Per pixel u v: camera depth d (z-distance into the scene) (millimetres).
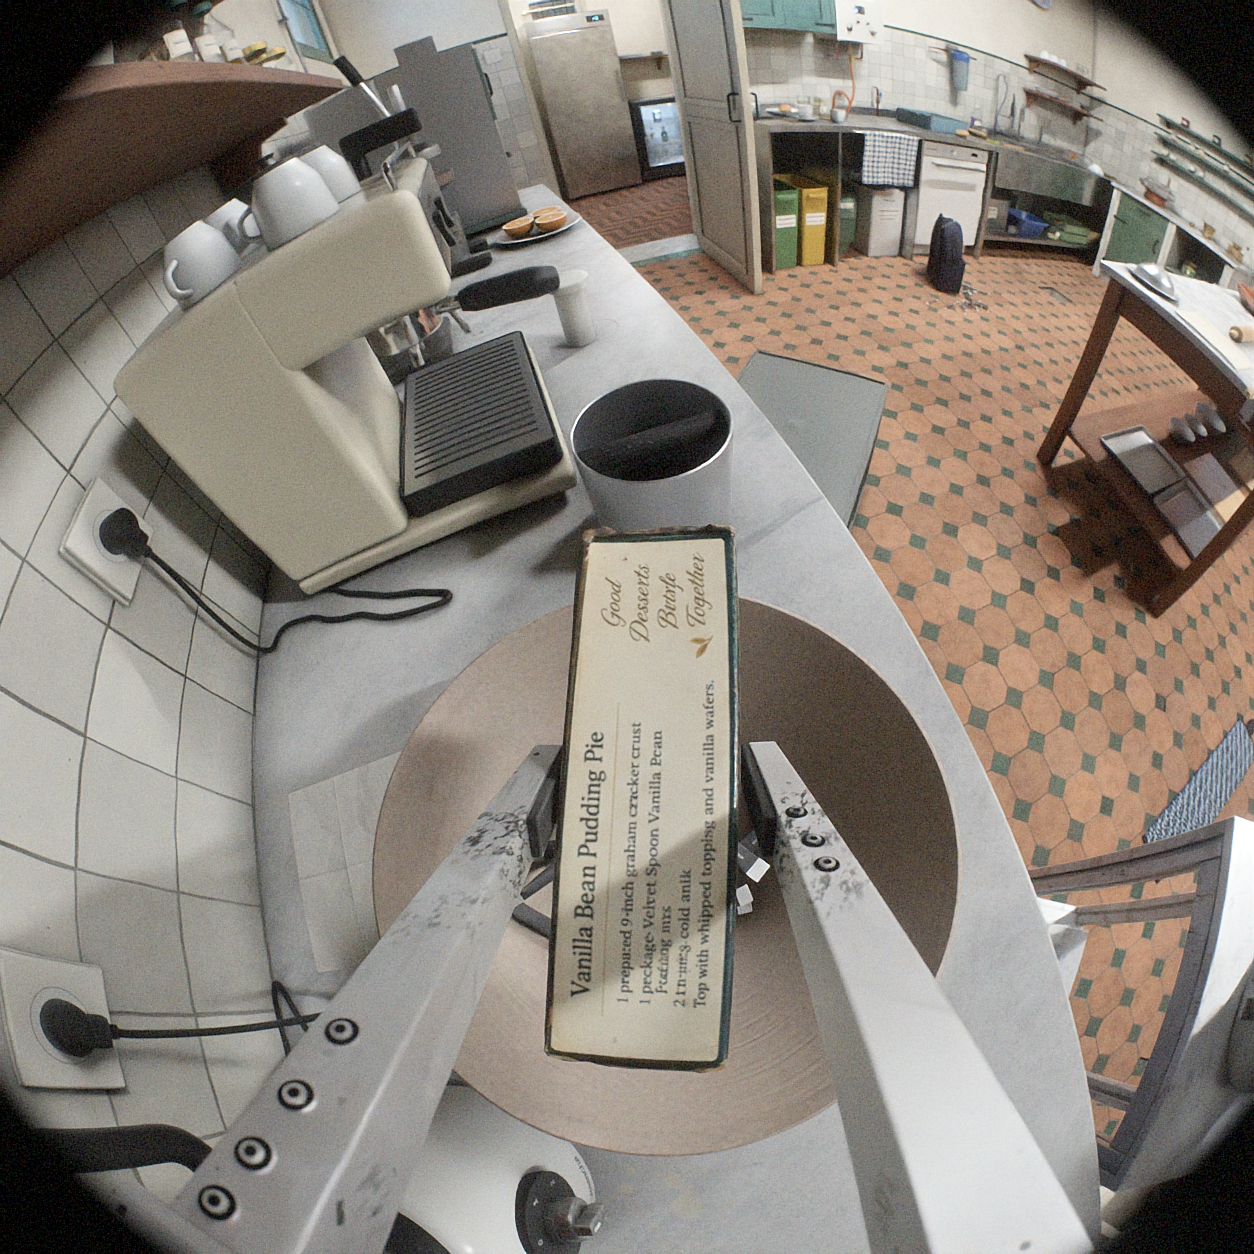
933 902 196
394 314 299
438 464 473
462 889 60
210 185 424
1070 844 951
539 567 476
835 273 2352
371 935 334
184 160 284
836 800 262
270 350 279
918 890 206
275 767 419
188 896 275
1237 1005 142
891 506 1530
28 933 115
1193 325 638
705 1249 176
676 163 3621
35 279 157
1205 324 647
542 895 286
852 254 2478
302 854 373
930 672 368
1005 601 1307
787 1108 159
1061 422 1344
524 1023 219
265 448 341
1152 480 1183
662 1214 200
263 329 263
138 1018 165
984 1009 239
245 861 360
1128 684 1095
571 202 3687
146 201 289
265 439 334
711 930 79
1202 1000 171
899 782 235
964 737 339
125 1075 123
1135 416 1336
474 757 290
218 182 442
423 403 537
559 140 3112
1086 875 487
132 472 329
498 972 240
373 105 644
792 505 465
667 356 611
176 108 128
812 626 266
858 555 428
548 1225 146
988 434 1627
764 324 2130
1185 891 754
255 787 412
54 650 215
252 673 472
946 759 334
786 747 285
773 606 276
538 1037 213
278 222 221
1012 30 1056
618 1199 211
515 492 483
